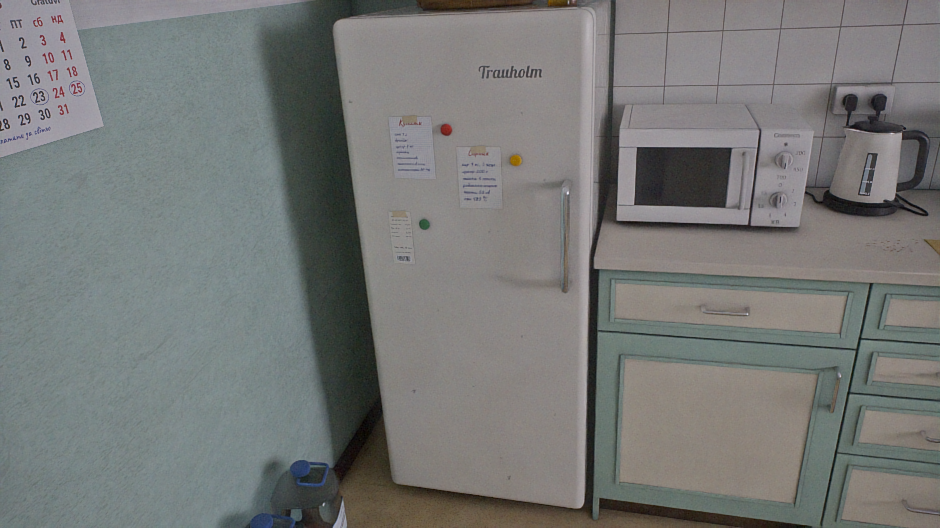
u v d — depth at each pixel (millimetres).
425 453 1966
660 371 1712
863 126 1733
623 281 1632
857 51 1829
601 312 1685
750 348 1627
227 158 1540
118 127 1220
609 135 2092
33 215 1060
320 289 2020
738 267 1535
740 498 1807
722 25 1883
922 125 1863
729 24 1878
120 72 1218
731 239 1669
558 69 1428
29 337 1065
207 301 1497
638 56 1970
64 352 1131
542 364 1741
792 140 1596
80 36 1129
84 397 1177
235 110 1560
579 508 2035
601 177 1887
